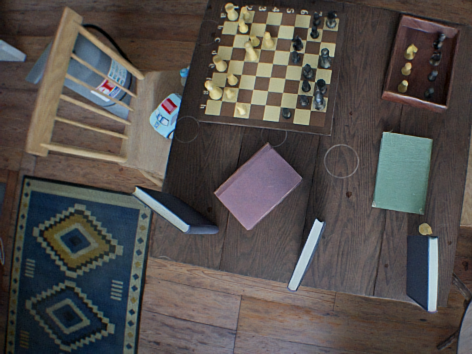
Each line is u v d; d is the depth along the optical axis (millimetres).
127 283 1777
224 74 1091
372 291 1061
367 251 1069
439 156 1091
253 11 1107
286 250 1068
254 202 1047
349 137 1093
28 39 1881
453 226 1076
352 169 1086
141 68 1866
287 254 1067
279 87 1088
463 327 989
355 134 1094
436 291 833
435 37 1111
